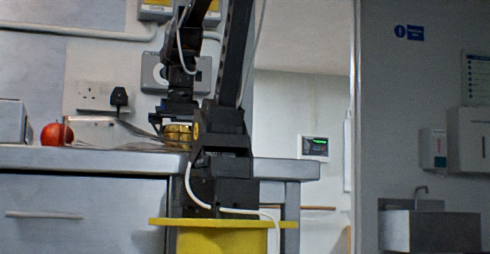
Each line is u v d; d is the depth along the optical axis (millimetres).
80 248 1114
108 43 1844
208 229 993
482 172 3487
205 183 1026
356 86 3548
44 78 1782
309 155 6649
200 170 1093
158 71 1820
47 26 1785
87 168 1107
